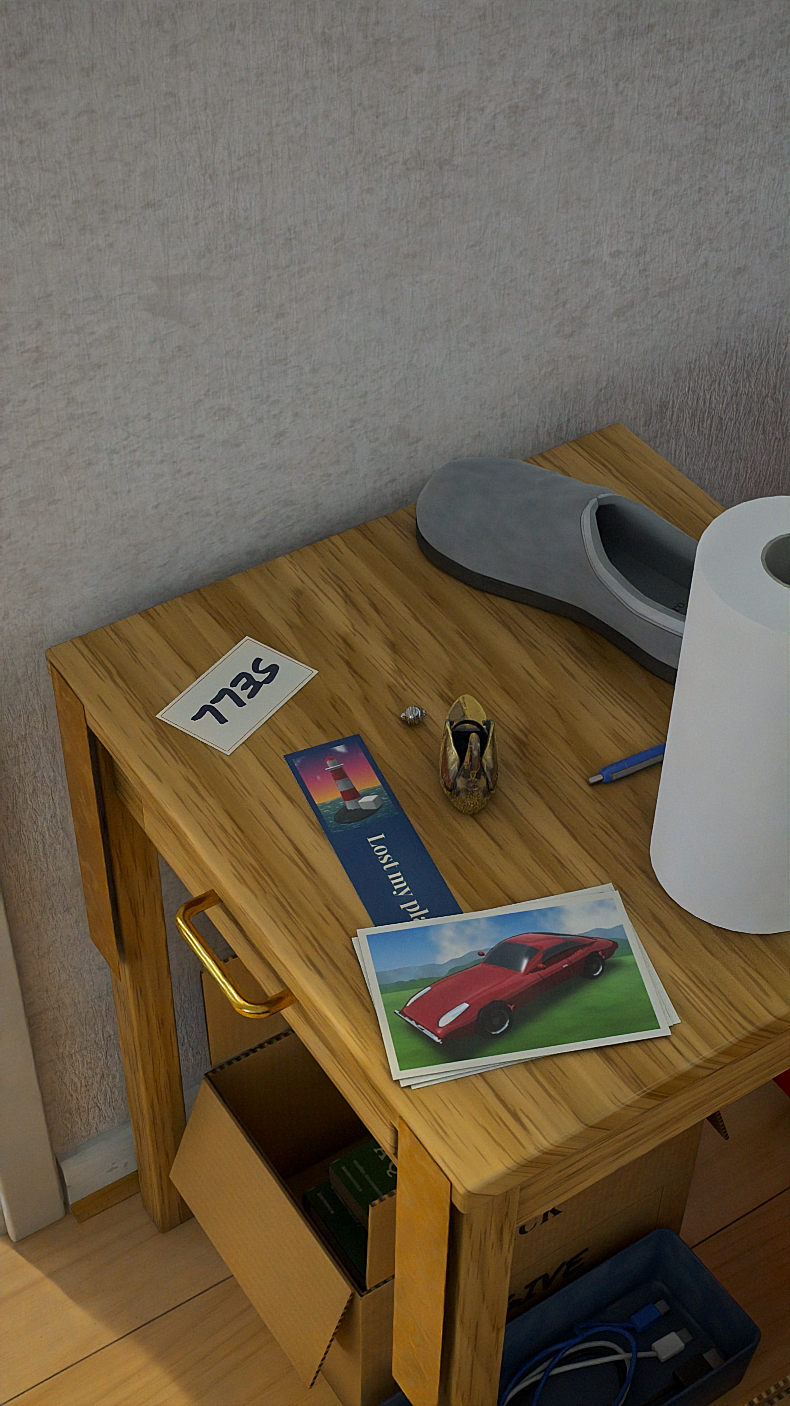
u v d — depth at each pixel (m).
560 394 1.447
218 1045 1.553
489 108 1.243
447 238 1.290
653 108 1.323
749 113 1.379
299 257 1.230
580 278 1.384
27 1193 1.660
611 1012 1.061
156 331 1.202
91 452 1.231
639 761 1.190
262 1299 1.528
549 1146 1.005
